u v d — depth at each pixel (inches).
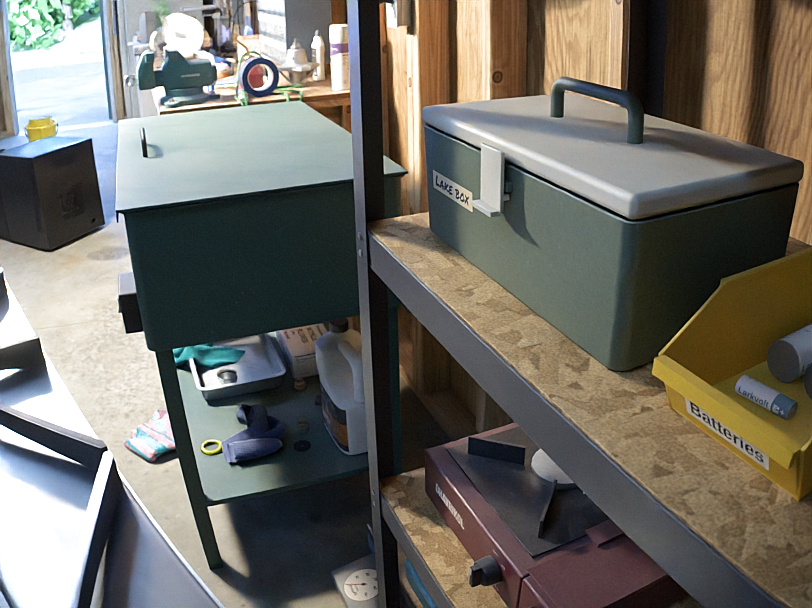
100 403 75.98
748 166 19.69
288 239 47.06
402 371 83.05
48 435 16.86
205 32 121.29
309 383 67.87
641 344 19.05
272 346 71.67
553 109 26.71
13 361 21.11
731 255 19.67
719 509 13.26
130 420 73.17
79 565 11.98
